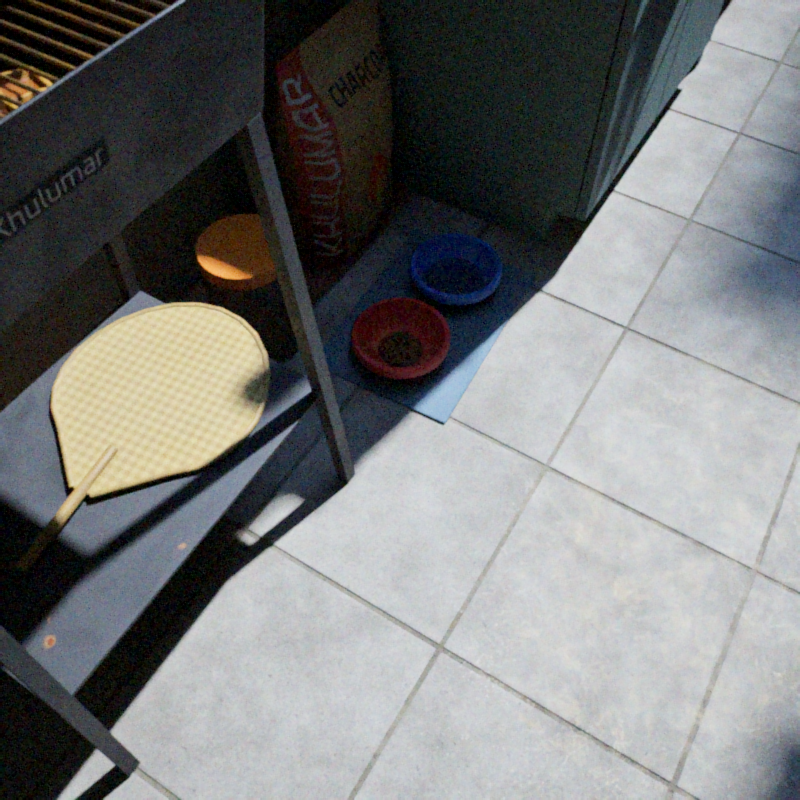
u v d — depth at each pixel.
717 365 1.218
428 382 1.189
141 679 0.935
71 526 0.834
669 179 1.474
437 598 0.998
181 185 1.173
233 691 0.929
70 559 0.812
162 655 0.952
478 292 1.235
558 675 0.943
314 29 1.288
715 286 1.315
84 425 0.899
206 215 1.258
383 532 1.050
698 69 1.688
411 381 1.190
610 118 1.125
